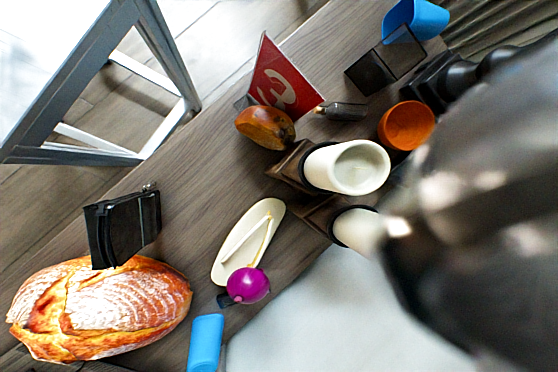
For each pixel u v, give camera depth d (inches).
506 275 2.00
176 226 13.66
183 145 12.59
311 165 8.08
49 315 9.37
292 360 12.94
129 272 11.22
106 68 27.26
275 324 16.28
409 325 10.15
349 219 9.25
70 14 9.01
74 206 30.08
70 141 28.12
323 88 14.04
